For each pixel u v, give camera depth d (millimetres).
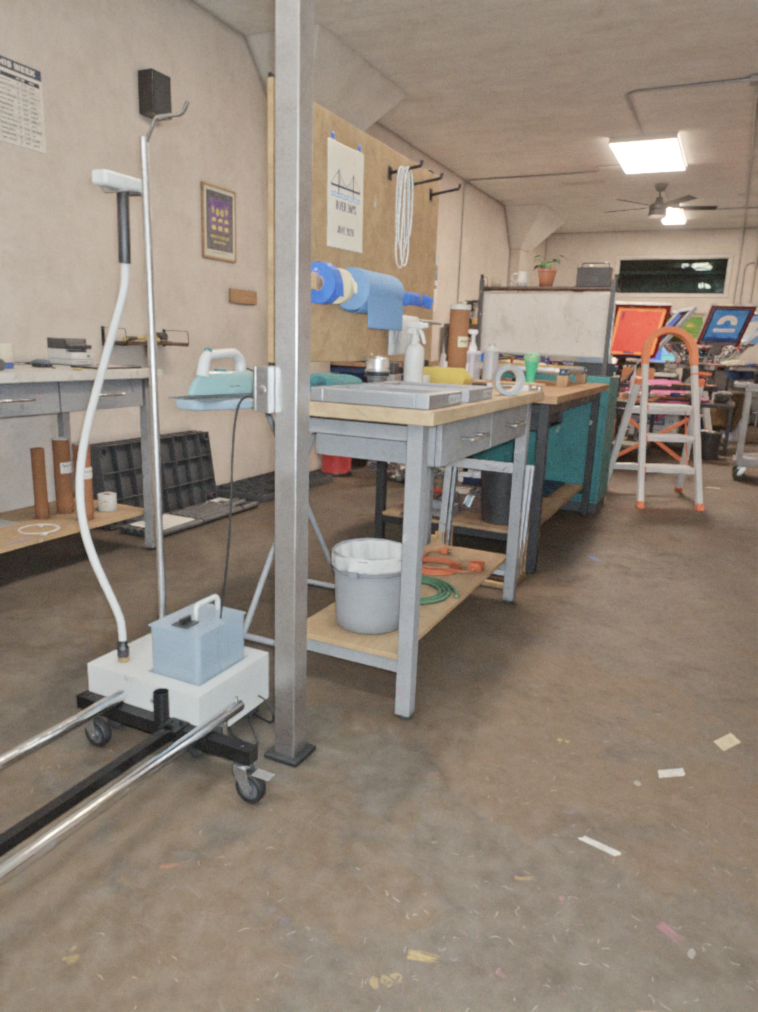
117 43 3761
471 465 3311
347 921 1338
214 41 4403
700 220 10459
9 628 2581
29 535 3045
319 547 3730
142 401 3370
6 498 3524
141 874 1435
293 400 1621
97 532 3850
